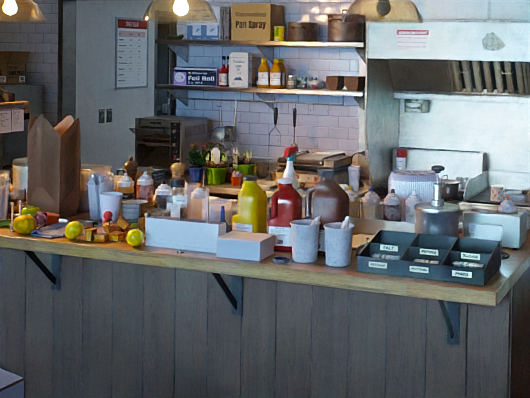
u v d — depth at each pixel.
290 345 3.100
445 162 5.530
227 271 2.889
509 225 3.123
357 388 3.014
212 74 5.998
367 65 5.217
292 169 3.807
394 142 5.720
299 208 3.079
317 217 2.921
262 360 3.140
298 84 6.060
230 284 3.179
